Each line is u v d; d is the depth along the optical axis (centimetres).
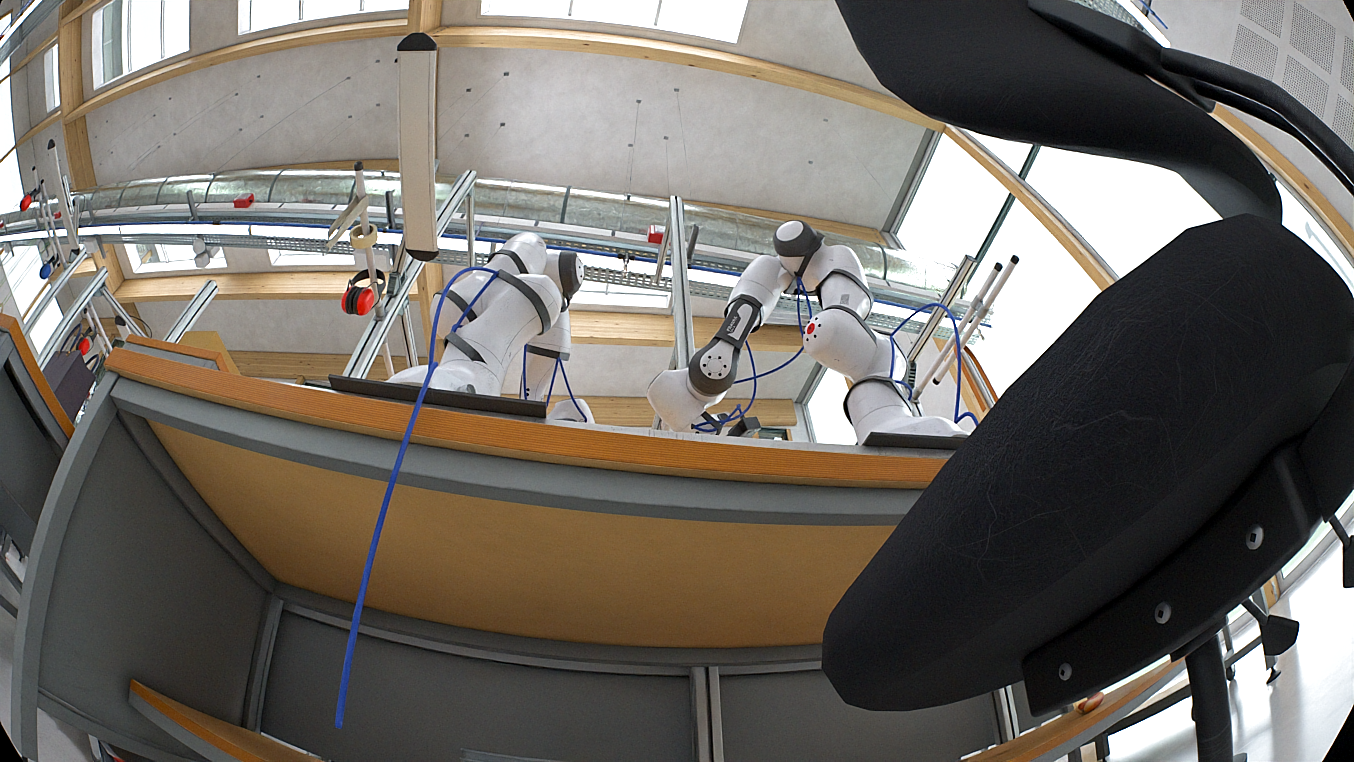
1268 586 119.6
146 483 51.1
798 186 690.2
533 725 101.5
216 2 363.6
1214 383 7.6
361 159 623.2
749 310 115.6
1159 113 12.9
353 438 50.8
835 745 108.4
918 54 21.9
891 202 727.1
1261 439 8.5
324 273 733.3
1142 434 9.1
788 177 678.0
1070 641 21.1
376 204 348.8
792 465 59.5
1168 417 8.4
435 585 83.5
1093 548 11.2
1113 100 13.9
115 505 41.7
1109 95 14.0
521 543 69.3
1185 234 9.2
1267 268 6.7
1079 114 15.0
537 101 551.1
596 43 464.0
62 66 206.3
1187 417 8.0
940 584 15.6
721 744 98.6
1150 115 13.1
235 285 666.7
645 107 580.2
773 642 111.0
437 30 439.4
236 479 60.8
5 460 32.6
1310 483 7.3
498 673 109.1
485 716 100.1
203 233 288.2
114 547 39.6
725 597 85.8
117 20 304.8
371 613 97.5
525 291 86.9
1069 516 10.7
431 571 78.6
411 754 87.0
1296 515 7.0
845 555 75.8
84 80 287.8
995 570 13.1
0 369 29.6
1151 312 9.3
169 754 33.7
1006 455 13.0
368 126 591.5
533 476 53.4
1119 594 18.4
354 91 548.9
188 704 47.7
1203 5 151.3
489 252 316.8
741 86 575.5
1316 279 5.7
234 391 48.2
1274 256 6.6
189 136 488.8
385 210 304.9
